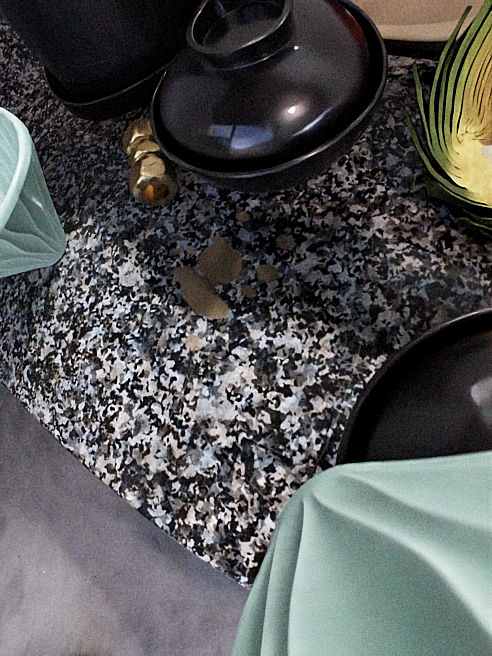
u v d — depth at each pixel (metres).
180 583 0.974
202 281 0.210
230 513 0.173
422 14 0.209
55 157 0.284
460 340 0.104
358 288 0.182
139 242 0.231
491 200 0.142
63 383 0.222
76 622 1.037
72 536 1.113
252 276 0.202
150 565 1.014
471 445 0.082
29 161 0.168
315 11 0.133
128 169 0.251
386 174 0.193
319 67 0.129
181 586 0.971
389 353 0.170
